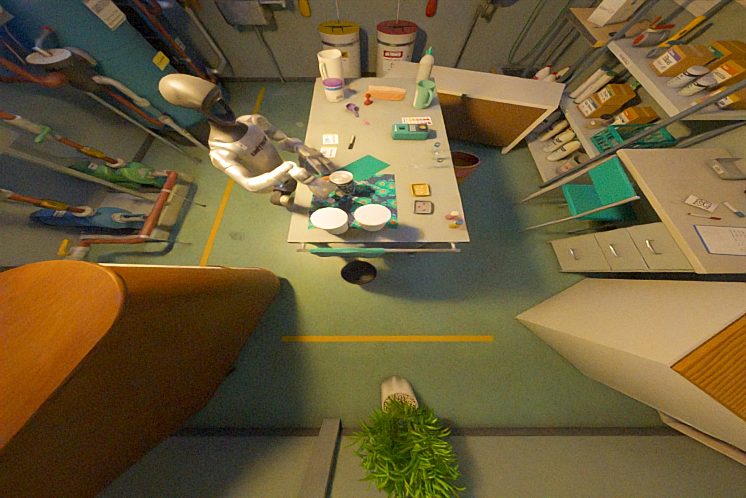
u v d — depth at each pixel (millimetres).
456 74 1638
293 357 1327
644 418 1198
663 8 1379
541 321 1237
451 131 1940
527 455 1005
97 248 1640
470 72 1649
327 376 1285
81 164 1412
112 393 535
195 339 748
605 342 885
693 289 967
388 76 1629
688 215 963
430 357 1326
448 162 913
